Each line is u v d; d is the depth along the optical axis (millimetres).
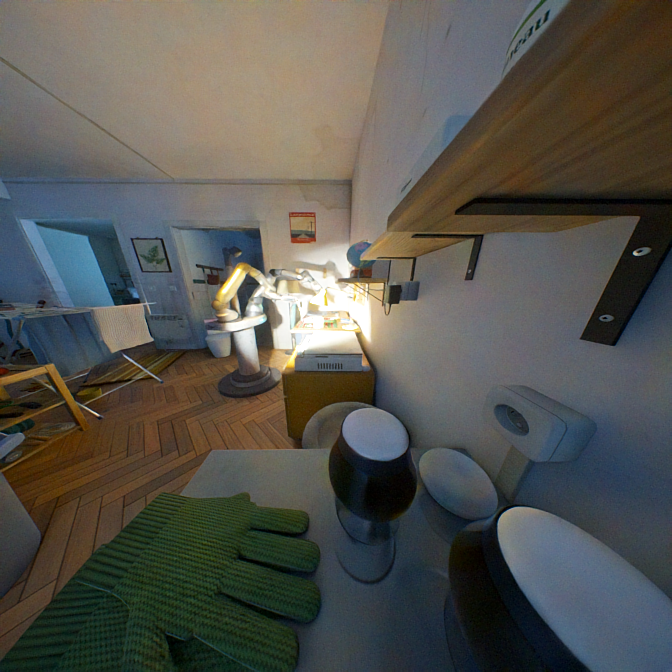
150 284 2297
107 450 984
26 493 779
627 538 150
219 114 1214
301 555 171
